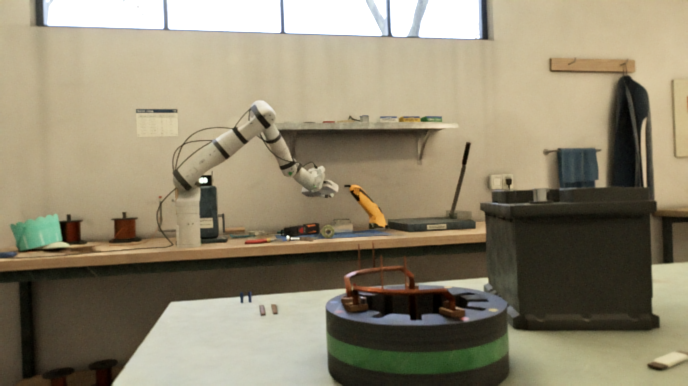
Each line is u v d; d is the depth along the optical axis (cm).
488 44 300.0
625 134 310.6
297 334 67.9
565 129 310.5
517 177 303.3
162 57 261.1
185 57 263.5
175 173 198.3
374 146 284.7
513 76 303.3
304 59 276.7
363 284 282.6
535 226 66.0
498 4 301.6
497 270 80.0
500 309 49.5
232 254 194.7
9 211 245.5
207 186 220.3
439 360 44.7
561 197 70.3
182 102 263.0
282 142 213.7
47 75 249.6
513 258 68.1
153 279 259.2
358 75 283.1
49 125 249.6
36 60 248.6
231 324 74.6
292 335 67.5
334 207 279.5
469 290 59.5
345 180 281.0
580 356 54.8
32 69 248.2
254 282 270.0
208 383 50.9
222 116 267.2
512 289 69.5
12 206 245.8
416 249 215.2
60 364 249.7
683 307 74.7
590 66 312.0
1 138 245.1
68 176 251.2
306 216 276.2
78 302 251.7
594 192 65.1
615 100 318.2
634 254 64.6
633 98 307.7
